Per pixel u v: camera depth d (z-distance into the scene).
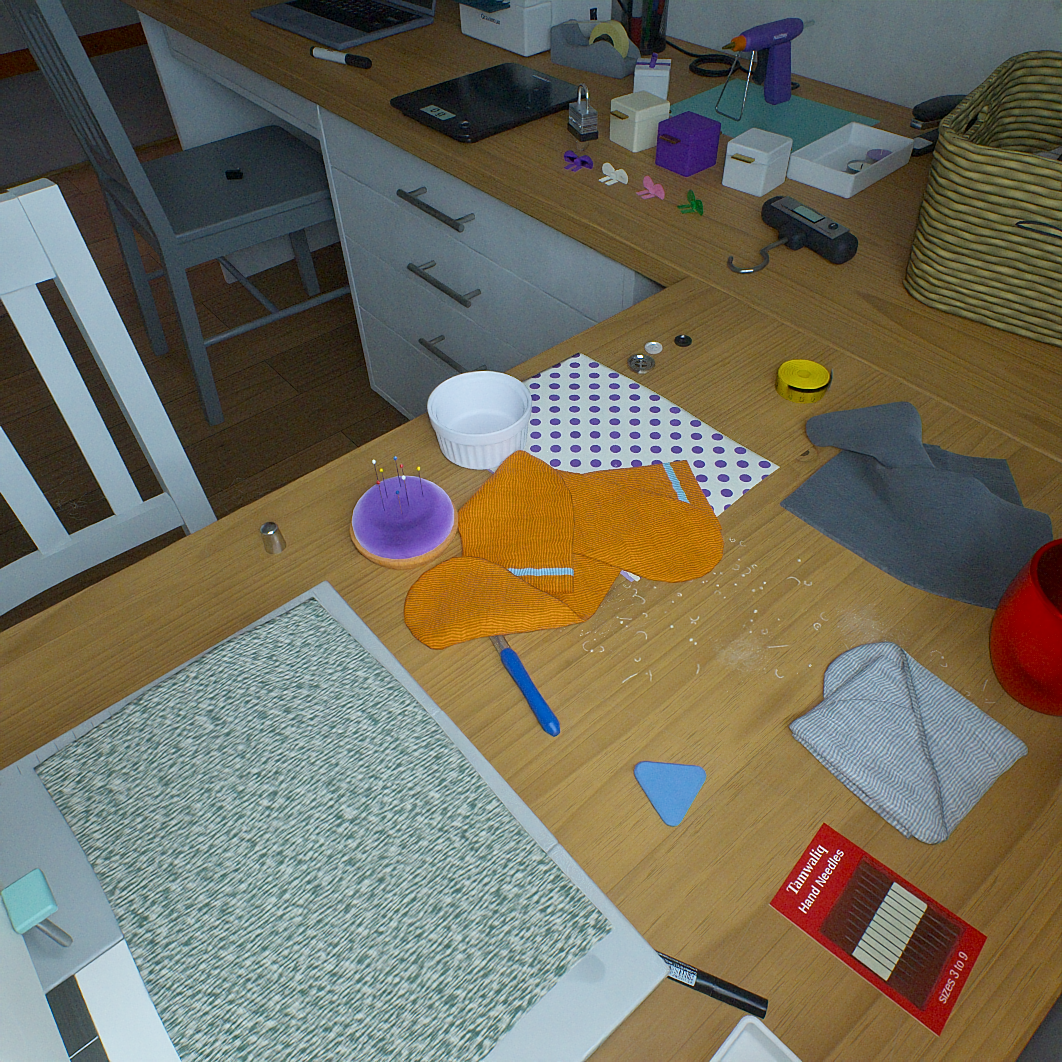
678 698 0.547
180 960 0.364
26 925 0.277
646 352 0.820
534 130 1.214
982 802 0.492
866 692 0.535
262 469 1.839
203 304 2.327
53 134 3.228
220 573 0.635
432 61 1.437
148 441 0.893
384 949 0.365
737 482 0.685
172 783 0.422
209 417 1.930
